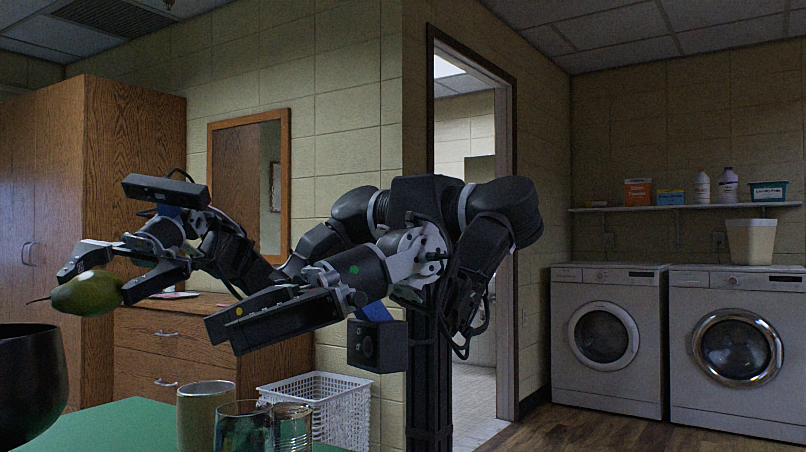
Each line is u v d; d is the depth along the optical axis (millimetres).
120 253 749
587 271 3556
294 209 2719
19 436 654
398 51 2380
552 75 4032
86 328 2743
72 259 704
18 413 644
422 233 523
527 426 3243
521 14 3198
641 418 3384
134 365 2683
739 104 3735
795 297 2938
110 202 2852
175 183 776
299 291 508
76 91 2794
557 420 3350
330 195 2586
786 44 3592
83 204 2741
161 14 3185
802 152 3533
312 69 2668
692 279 3213
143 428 936
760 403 3017
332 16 2601
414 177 924
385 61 2419
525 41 3588
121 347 2753
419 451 938
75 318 2755
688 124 3908
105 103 2838
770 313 3000
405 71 2388
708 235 3824
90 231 2766
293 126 2734
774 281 2989
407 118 2396
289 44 2762
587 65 4141
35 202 3035
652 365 3330
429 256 498
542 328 3776
